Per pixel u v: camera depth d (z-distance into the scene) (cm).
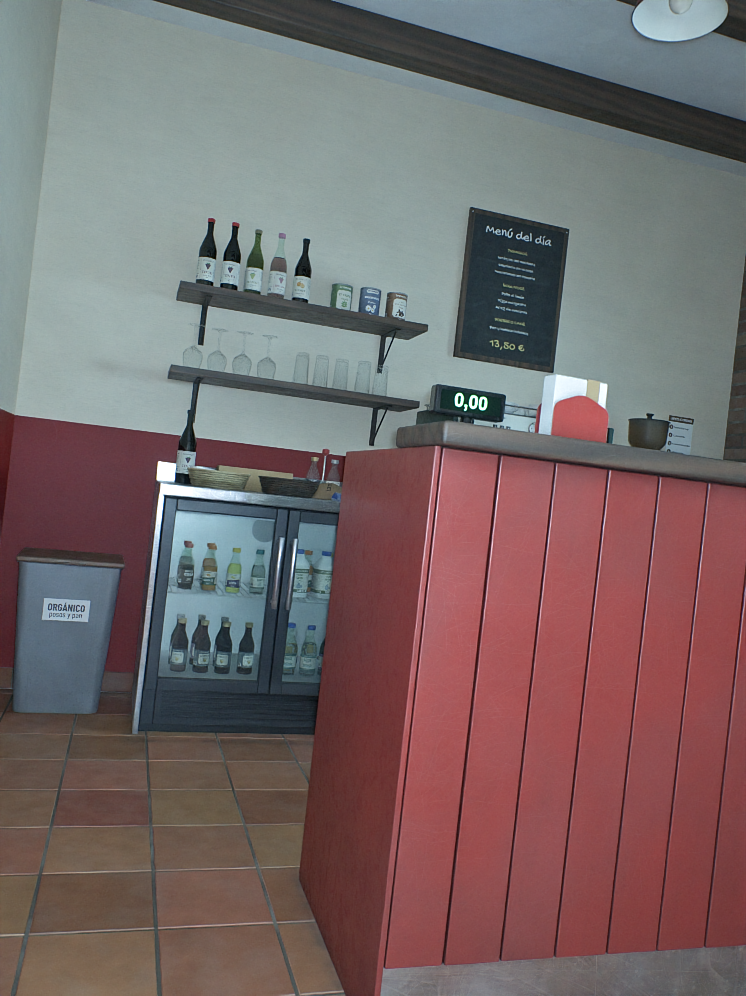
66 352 329.0
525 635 143.7
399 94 366.3
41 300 325.7
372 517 168.7
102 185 331.1
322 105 356.3
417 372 372.6
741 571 156.8
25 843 197.9
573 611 146.4
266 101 349.2
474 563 140.6
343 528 190.1
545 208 388.9
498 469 141.8
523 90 334.1
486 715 141.9
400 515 151.6
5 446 309.3
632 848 151.5
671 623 152.6
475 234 376.0
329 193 358.4
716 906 157.3
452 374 377.6
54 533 329.7
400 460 155.1
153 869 192.5
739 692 157.4
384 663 151.2
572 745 147.2
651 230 406.1
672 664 152.9
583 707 147.7
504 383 385.4
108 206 332.0
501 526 141.7
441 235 374.1
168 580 287.6
